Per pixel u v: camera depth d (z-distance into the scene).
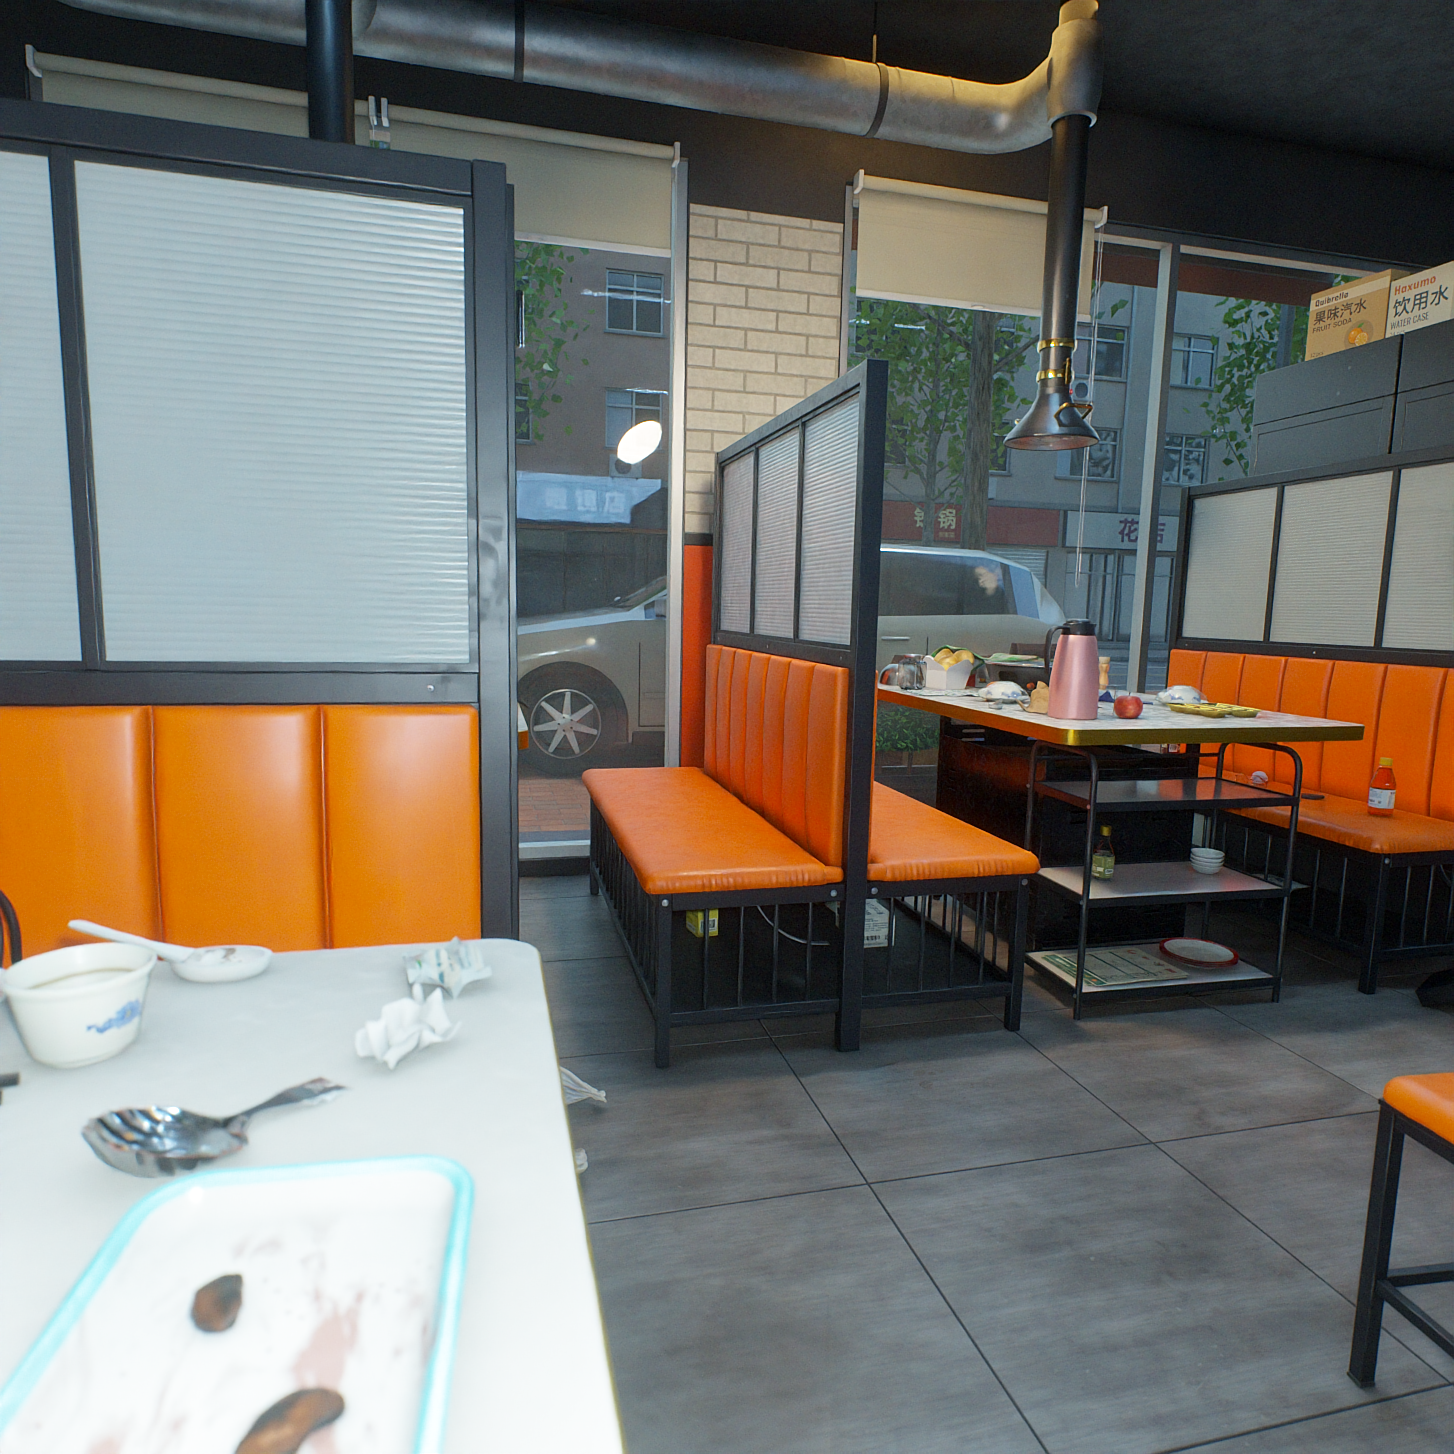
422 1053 0.578
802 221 3.526
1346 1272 1.511
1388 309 3.352
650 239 3.379
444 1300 0.349
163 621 1.149
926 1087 2.067
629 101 3.319
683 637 3.620
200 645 1.162
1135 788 2.580
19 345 1.075
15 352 1.074
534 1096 0.531
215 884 1.146
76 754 1.095
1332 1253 1.555
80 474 1.096
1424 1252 1.563
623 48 2.870
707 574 3.611
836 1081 2.084
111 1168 0.456
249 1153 0.470
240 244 1.117
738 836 2.351
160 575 1.141
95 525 1.109
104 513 1.117
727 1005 2.168
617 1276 1.464
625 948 2.592
